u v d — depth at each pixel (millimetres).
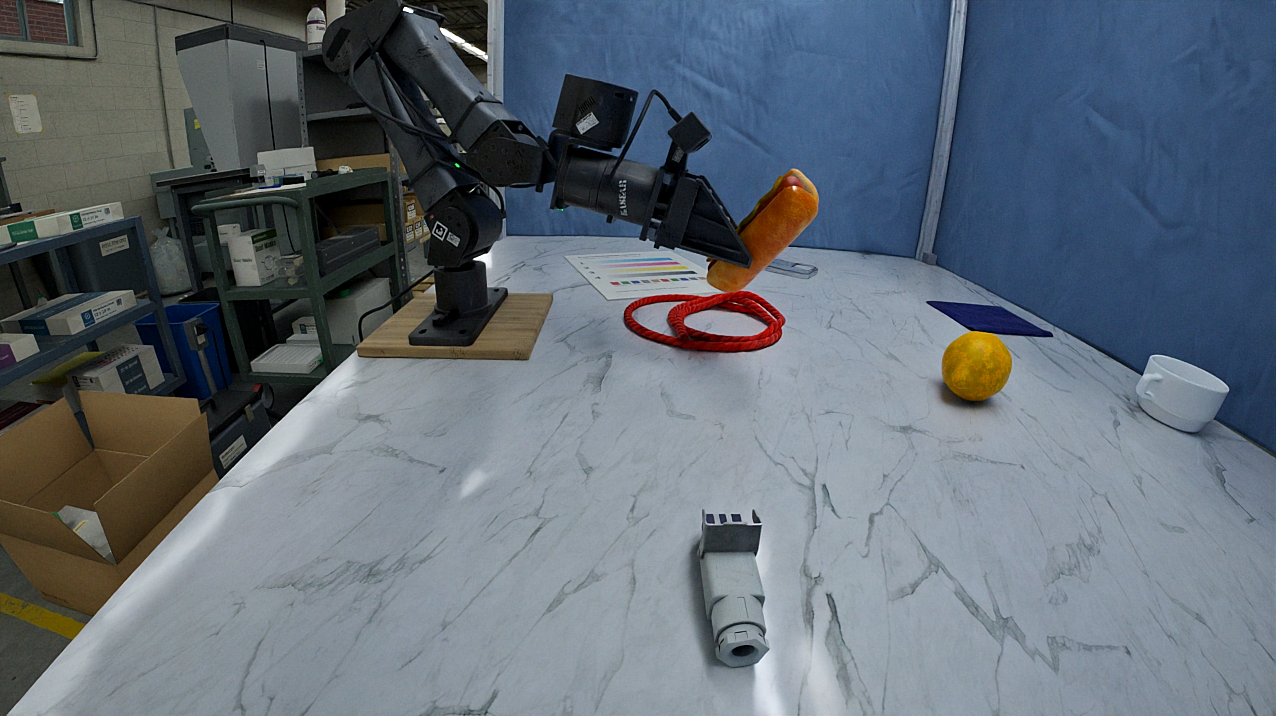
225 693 166
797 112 1036
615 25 945
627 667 212
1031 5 693
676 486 340
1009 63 786
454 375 479
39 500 798
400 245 2192
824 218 1148
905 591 250
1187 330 477
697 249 454
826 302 756
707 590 240
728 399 457
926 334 649
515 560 271
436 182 496
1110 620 210
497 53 933
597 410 430
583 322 625
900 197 1119
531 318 594
